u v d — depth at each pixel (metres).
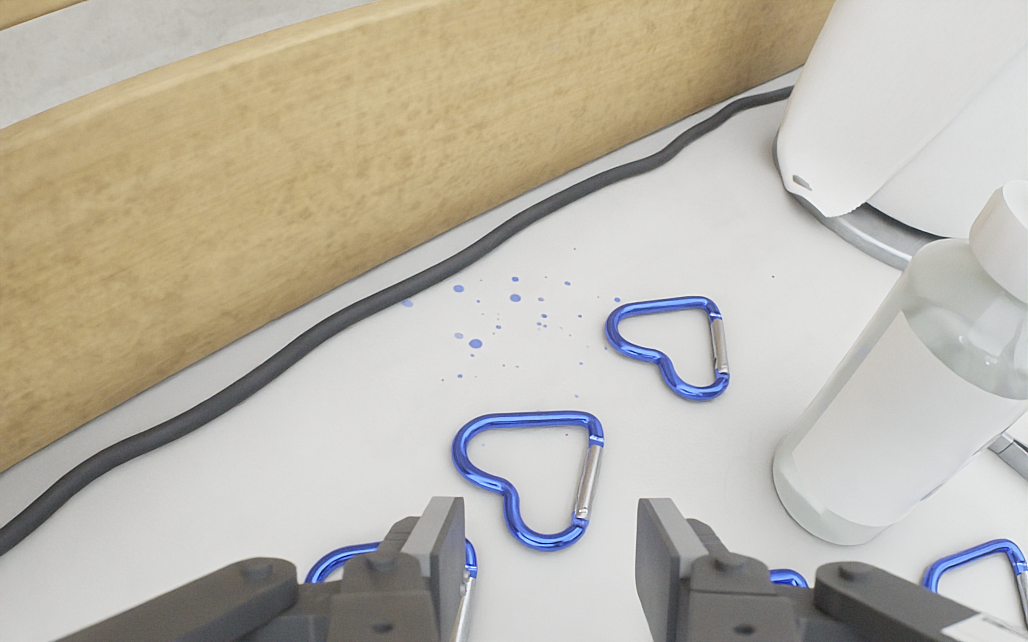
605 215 0.277
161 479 0.178
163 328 0.186
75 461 0.178
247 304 0.205
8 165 0.124
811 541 0.181
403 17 0.177
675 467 0.196
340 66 0.174
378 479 0.186
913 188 0.263
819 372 0.227
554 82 0.244
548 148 0.269
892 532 0.184
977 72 0.213
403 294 0.230
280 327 0.221
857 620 0.077
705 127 0.327
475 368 0.216
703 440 0.204
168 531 0.167
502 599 0.165
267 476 0.183
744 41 0.330
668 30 0.274
